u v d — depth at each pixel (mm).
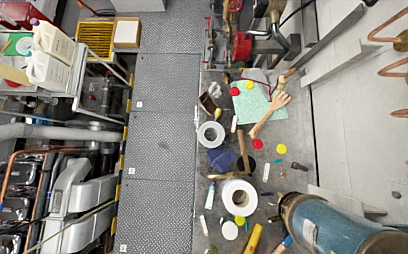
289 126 837
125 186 1641
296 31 983
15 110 1837
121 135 1738
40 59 966
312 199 456
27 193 1231
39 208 1175
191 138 1702
